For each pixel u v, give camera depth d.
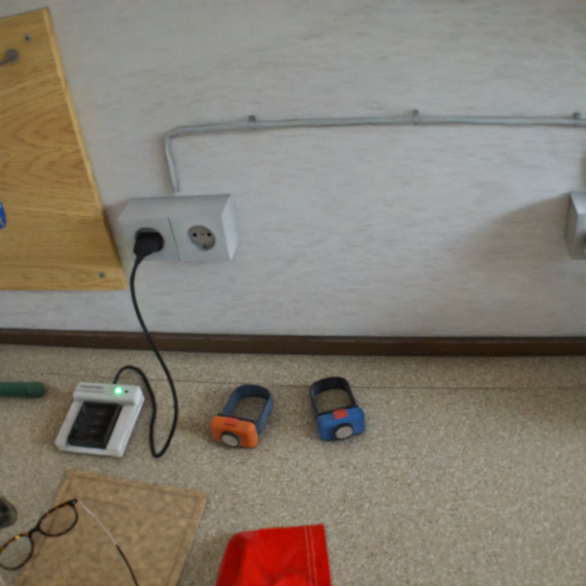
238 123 0.762
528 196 0.765
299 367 0.955
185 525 0.761
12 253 0.938
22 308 1.034
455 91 0.699
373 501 0.762
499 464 0.774
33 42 0.717
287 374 0.947
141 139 0.803
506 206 0.779
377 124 0.742
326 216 0.833
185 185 0.837
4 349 1.068
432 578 0.669
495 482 0.754
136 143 0.807
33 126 0.793
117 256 0.919
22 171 0.841
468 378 0.893
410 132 0.741
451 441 0.814
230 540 0.737
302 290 0.916
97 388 0.924
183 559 0.724
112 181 0.850
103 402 0.916
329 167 0.788
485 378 0.888
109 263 0.919
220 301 0.953
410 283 0.878
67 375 1.000
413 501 0.753
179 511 0.778
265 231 0.863
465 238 0.819
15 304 1.031
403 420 0.853
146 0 0.684
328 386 0.907
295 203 0.829
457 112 0.715
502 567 0.663
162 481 0.823
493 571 0.661
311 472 0.808
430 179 0.775
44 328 1.055
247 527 0.755
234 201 0.841
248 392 0.916
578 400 0.829
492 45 0.656
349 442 0.837
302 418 0.879
